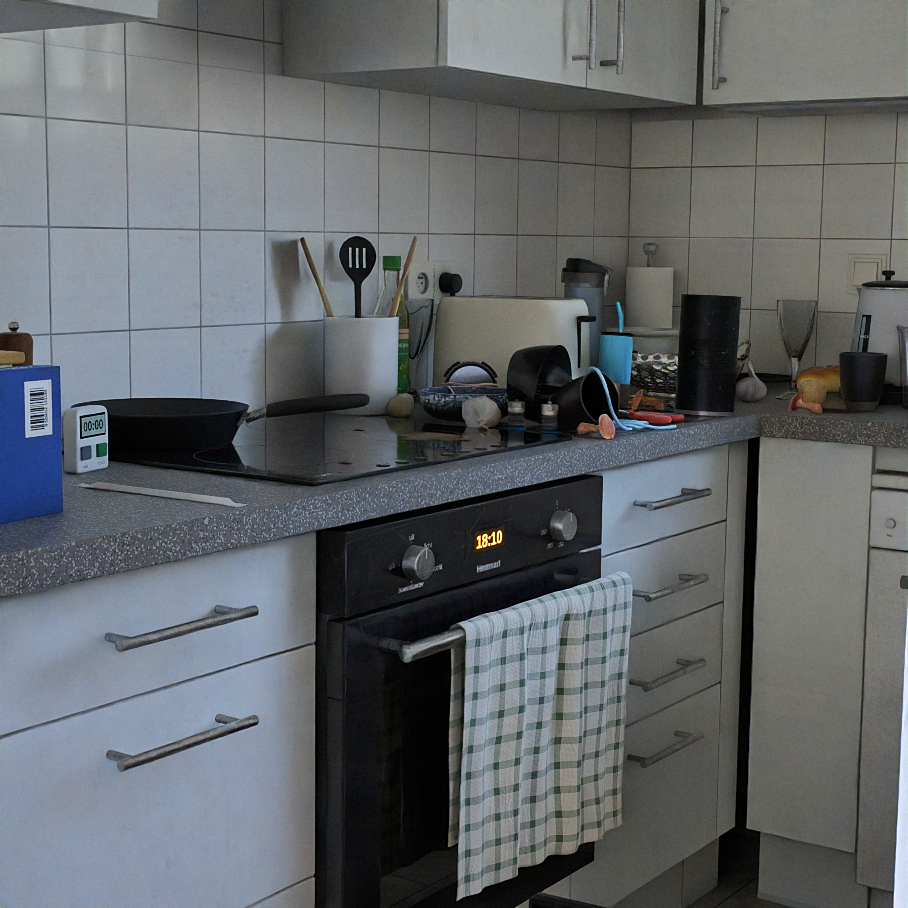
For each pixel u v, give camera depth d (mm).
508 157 3221
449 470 2081
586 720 2278
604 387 2463
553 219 3374
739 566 2896
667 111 3555
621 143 3574
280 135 2672
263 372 2687
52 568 1550
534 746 2174
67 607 1622
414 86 2817
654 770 2694
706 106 3501
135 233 2431
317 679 1982
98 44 2343
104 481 1953
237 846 1861
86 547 1583
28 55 2244
